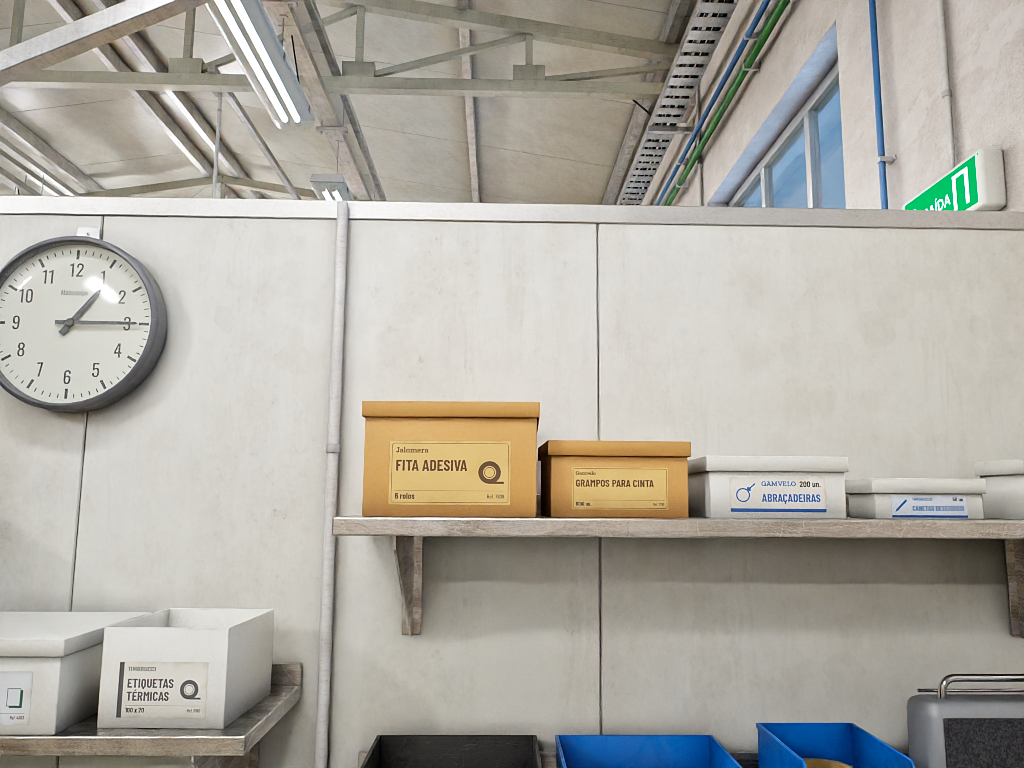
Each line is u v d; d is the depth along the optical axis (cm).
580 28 455.4
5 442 138.4
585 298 144.8
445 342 143.0
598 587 137.7
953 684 136.9
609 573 138.0
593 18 464.6
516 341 143.3
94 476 138.0
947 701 118.6
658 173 544.7
